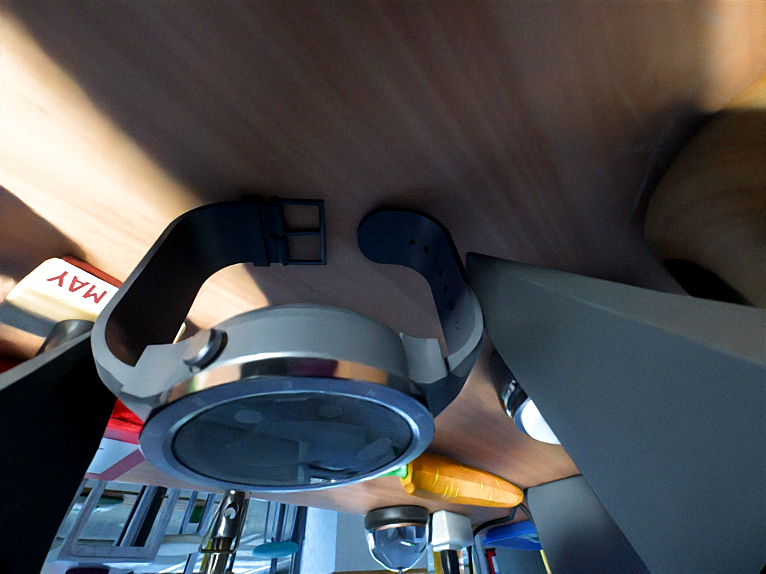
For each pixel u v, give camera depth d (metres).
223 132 0.080
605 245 0.116
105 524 3.538
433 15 0.068
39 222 0.094
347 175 0.091
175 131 0.080
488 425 0.225
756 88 0.076
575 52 0.075
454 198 0.098
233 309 0.125
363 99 0.078
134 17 0.065
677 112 0.086
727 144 0.077
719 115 0.081
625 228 0.112
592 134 0.088
